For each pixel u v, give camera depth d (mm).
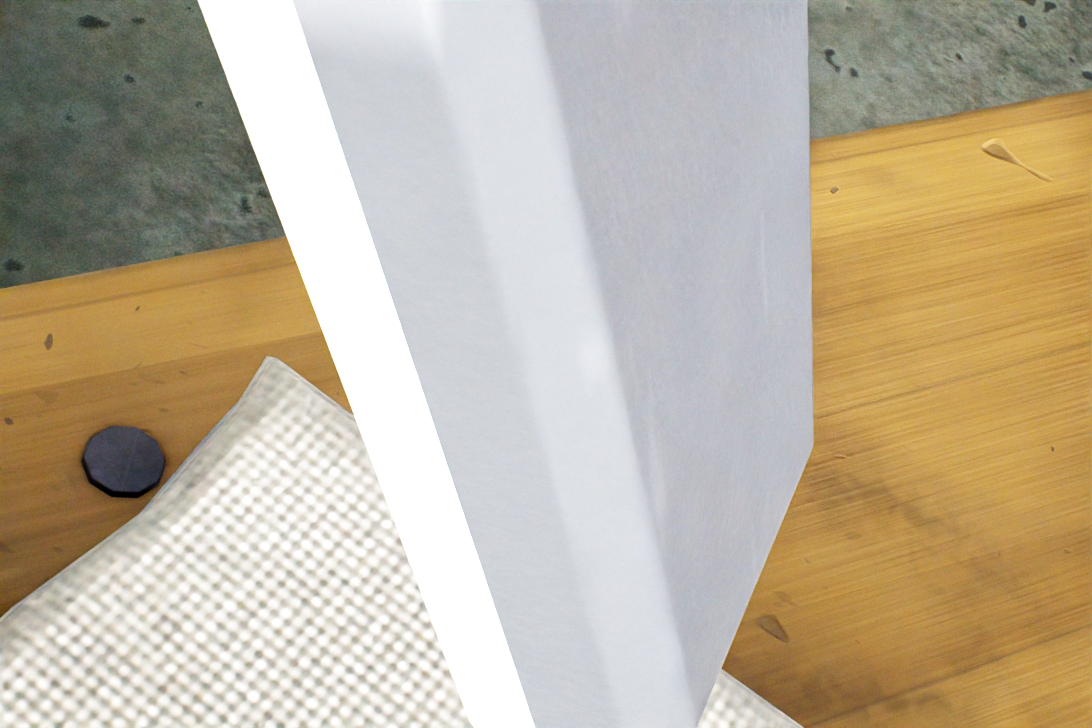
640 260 66
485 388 65
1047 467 303
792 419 87
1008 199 333
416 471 70
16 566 242
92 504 250
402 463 70
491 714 82
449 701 200
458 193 58
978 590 286
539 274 61
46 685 188
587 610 73
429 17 53
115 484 251
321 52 56
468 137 56
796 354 86
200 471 207
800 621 273
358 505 210
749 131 75
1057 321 321
